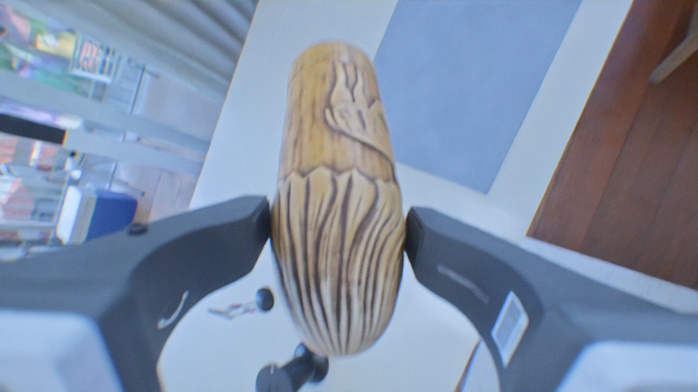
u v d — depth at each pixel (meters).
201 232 0.067
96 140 0.753
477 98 0.409
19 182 2.030
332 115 0.101
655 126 0.862
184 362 0.683
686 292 0.486
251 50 0.687
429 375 0.403
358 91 0.112
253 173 0.635
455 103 0.424
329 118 0.100
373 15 0.520
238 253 0.078
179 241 0.062
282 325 0.546
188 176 2.088
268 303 0.565
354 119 0.101
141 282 0.051
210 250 0.071
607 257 0.883
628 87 0.903
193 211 0.076
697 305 0.478
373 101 0.118
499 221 0.381
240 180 0.654
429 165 0.433
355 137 0.097
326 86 0.111
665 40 0.872
